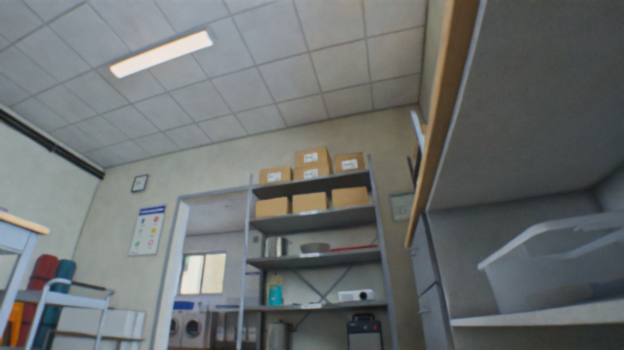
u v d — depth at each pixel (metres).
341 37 2.630
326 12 2.403
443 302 0.837
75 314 3.006
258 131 3.891
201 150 4.118
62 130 3.710
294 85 3.167
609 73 0.420
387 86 3.187
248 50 2.746
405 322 2.335
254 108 3.494
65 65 2.750
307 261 2.623
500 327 0.747
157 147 4.161
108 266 3.573
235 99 3.338
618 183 0.726
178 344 5.923
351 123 3.561
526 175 0.750
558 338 0.687
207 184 3.757
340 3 2.330
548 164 0.697
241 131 3.883
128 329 2.807
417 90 3.237
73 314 3.014
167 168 4.152
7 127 3.203
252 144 3.873
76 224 4.006
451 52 0.422
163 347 2.971
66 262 3.523
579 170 0.729
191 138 3.991
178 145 4.133
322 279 2.727
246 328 5.813
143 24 2.423
